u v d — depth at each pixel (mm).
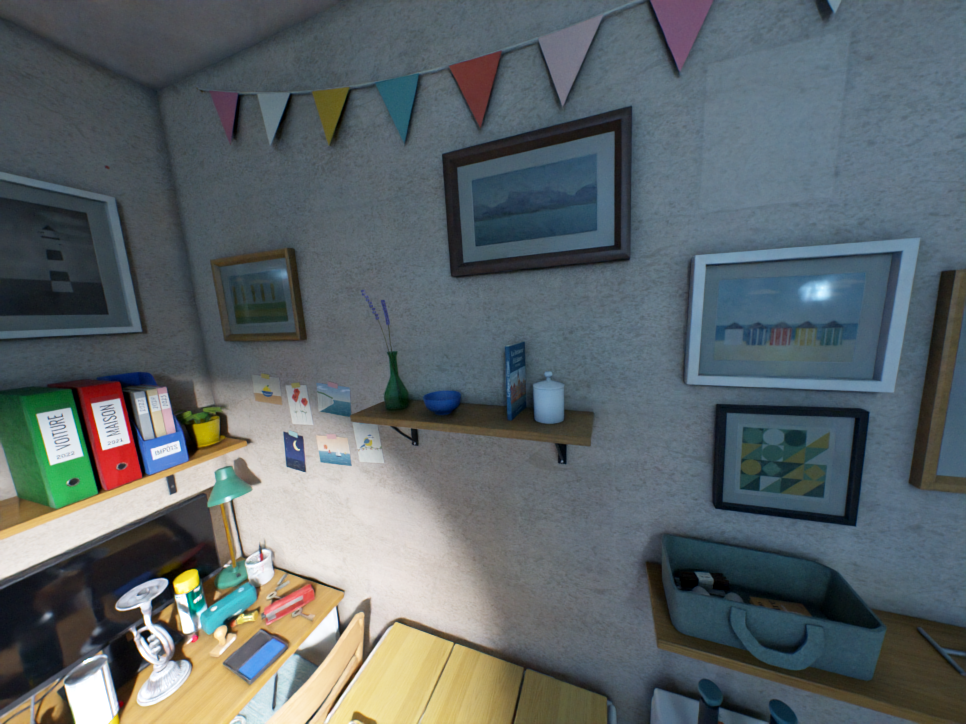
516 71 716
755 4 565
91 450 868
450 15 745
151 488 1126
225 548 1351
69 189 924
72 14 832
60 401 797
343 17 837
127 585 956
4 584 763
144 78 1060
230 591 1207
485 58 721
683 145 634
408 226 871
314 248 995
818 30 544
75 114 952
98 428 857
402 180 855
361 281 954
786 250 581
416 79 784
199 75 1042
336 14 842
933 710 484
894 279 544
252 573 1213
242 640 1019
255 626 1064
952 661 542
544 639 939
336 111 863
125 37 906
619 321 727
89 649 888
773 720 574
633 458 766
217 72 1014
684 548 727
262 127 988
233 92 988
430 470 981
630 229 667
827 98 554
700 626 596
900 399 585
